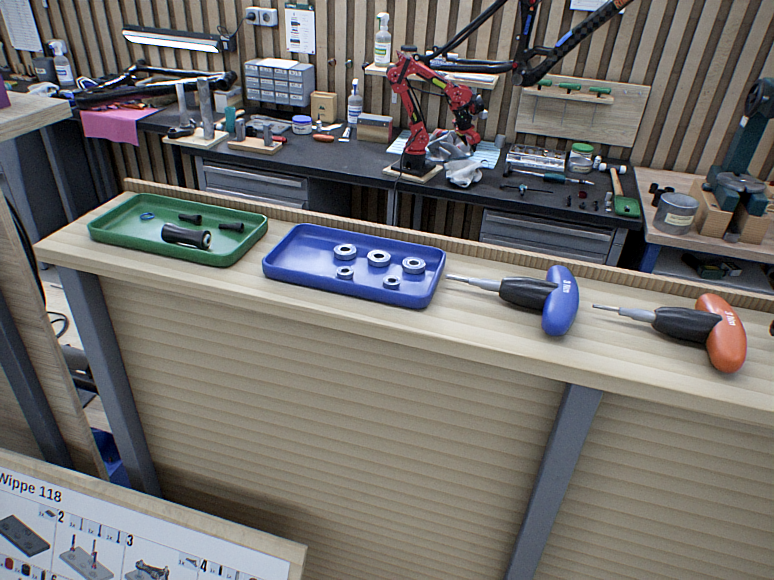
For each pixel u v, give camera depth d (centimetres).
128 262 51.7
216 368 59.5
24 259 58.2
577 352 44.1
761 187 189.3
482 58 244.8
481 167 216.7
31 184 298.9
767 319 49.3
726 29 213.9
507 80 248.1
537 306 47.5
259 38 270.5
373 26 252.6
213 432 66.1
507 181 221.9
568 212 203.0
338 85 270.2
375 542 68.7
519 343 44.7
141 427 69.7
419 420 54.7
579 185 222.3
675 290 51.5
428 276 51.8
